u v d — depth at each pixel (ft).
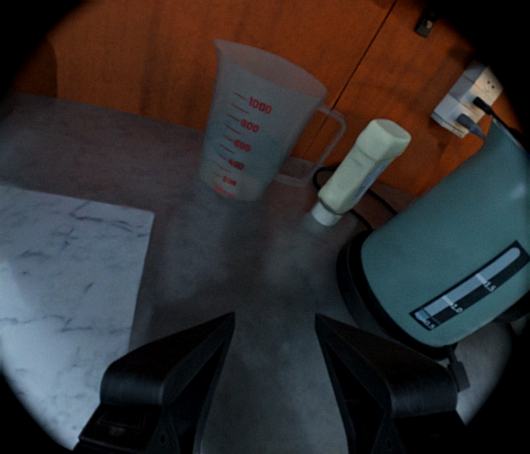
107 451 0.165
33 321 0.518
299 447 0.556
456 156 1.685
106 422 0.189
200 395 0.316
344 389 0.312
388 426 0.189
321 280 0.925
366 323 0.819
